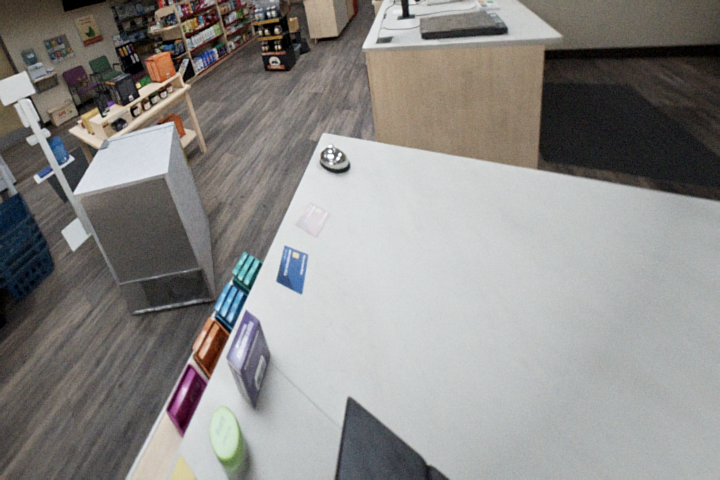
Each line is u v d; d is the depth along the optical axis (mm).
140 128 1926
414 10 1884
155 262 1199
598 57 2029
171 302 1264
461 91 1285
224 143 2492
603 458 273
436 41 1306
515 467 282
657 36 1830
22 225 1565
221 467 329
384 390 355
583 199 492
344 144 821
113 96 1893
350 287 474
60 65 4891
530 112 1150
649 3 1803
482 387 334
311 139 2162
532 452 287
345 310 446
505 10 1405
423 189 605
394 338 398
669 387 297
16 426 1052
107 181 1128
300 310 464
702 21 1702
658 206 450
